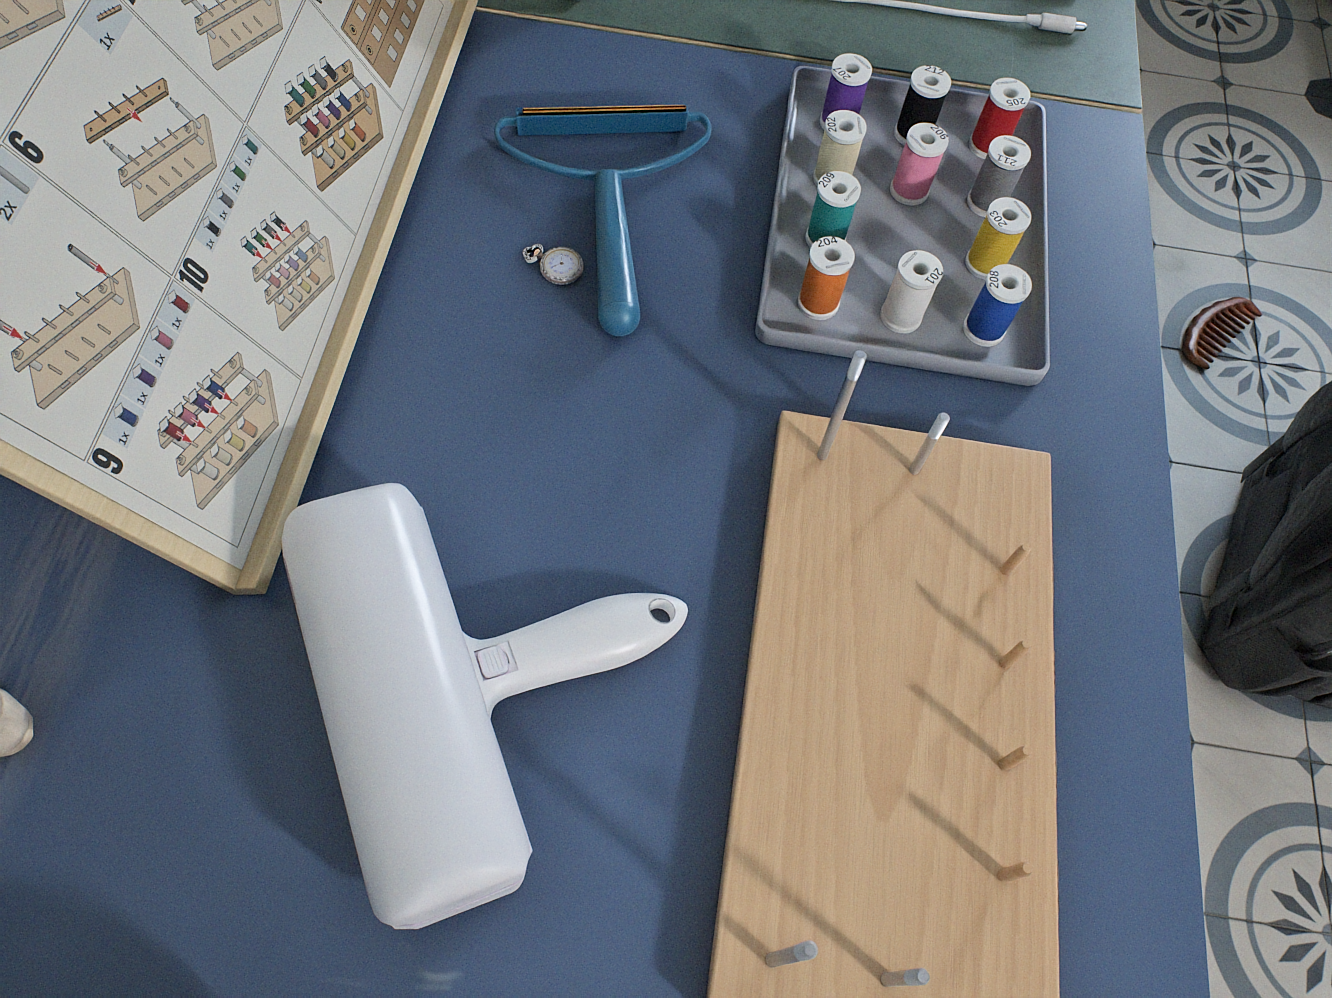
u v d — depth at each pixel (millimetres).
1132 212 668
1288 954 1185
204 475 495
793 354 602
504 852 419
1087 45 737
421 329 595
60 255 438
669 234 637
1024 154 618
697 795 486
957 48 728
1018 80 646
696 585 533
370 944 449
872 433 562
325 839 467
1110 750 507
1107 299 634
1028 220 595
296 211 560
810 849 462
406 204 635
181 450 484
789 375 595
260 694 495
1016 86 644
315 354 565
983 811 474
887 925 450
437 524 540
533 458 561
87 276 448
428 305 603
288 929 450
